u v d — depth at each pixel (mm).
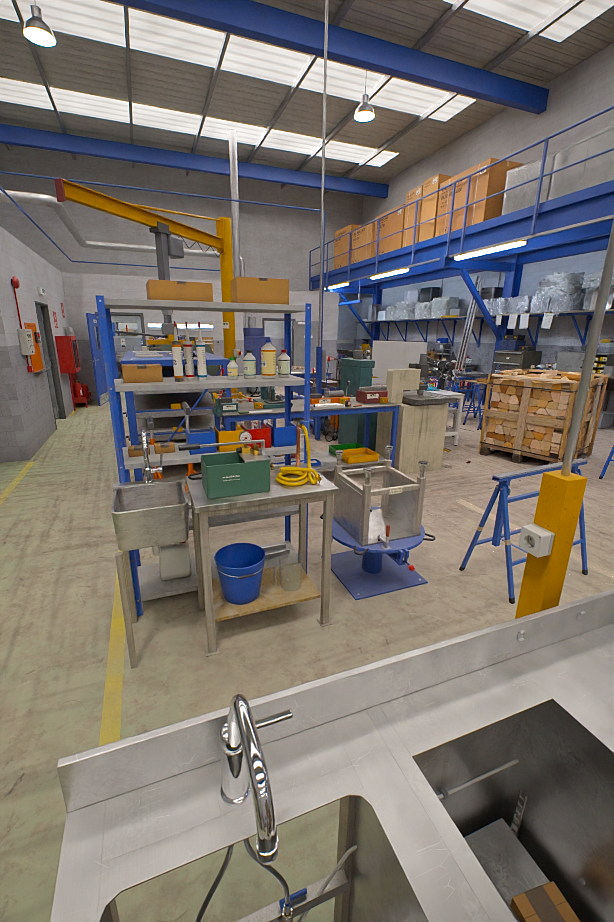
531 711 979
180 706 1855
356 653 2174
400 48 7074
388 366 6465
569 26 6762
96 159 12119
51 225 12172
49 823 1409
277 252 14671
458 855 600
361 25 6815
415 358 5778
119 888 561
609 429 7505
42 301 6999
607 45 7223
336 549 3222
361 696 817
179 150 11567
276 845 440
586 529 3601
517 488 4552
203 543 1970
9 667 2060
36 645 2206
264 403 4333
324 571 2280
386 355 6492
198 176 13161
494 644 928
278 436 2526
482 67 7850
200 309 2266
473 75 7655
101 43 7306
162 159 11226
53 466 5129
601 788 832
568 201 6089
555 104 8193
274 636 2290
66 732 1730
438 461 5110
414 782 697
